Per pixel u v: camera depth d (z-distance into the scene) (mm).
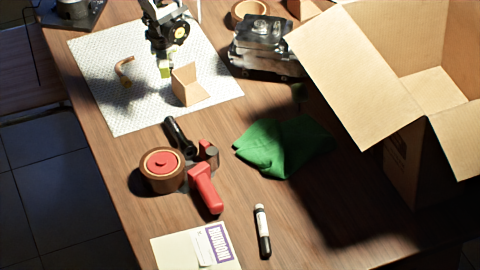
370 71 2115
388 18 2353
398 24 2378
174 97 2506
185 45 2645
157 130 2432
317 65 2183
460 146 1991
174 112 2471
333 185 2282
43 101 2974
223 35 2672
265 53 2456
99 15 2744
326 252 2149
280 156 2304
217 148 2307
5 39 3186
